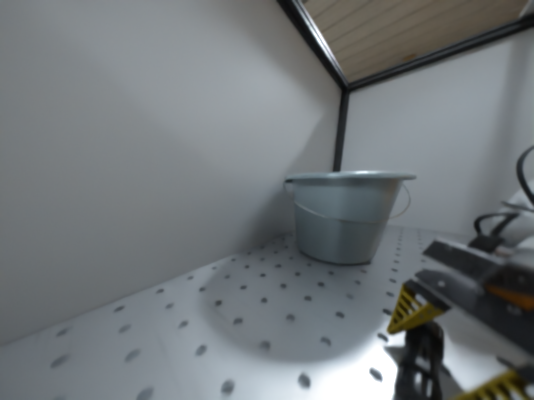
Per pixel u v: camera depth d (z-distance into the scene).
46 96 0.170
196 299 0.252
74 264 0.208
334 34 2.120
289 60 0.433
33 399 0.135
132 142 0.228
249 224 0.437
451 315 0.223
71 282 0.209
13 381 0.147
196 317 0.218
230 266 0.353
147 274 0.274
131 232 0.247
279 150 0.472
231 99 0.329
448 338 0.190
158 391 0.140
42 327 0.198
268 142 0.432
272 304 0.242
